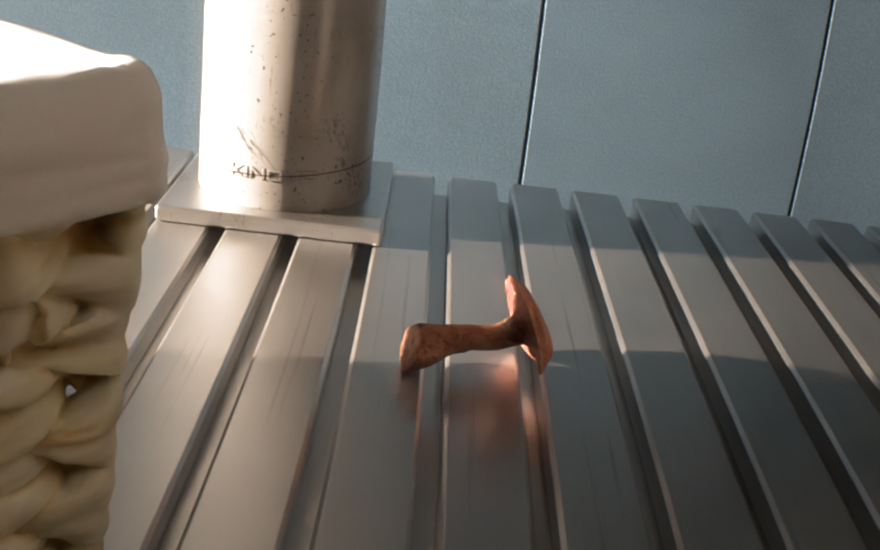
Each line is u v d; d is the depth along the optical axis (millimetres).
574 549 280
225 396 382
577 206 556
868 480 306
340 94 489
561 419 347
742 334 409
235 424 342
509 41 1022
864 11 919
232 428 340
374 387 367
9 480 215
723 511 294
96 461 229
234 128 503
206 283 447
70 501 229
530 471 337
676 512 295
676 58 985
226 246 486
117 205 200
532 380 396
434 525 310
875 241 525
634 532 286
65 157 187
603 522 291
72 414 222
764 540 298
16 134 178
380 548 282
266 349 392
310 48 477
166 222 513
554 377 375
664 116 1008
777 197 1006
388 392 363
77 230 214
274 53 480
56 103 185
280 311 423
